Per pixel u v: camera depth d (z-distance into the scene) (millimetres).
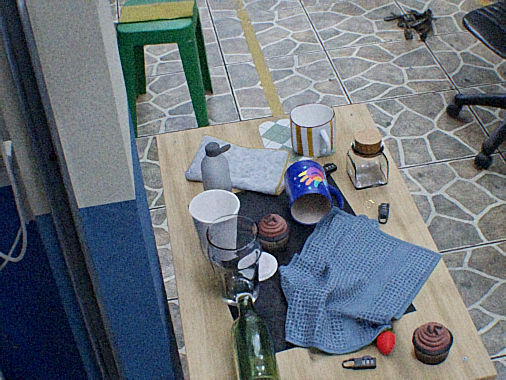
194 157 1730
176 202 1652
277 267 1488
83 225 1210
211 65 3614
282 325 1381
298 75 3495
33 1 977
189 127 3257
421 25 3707
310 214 1587
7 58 971
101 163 1145
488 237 2645
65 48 1025
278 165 1705
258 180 1671
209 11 4021
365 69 3494
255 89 3435
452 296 1399
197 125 3264
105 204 1192
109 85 1070
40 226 1198
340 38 3716
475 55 3525
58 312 1980
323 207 1583
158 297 1380
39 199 1167
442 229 2693
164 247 2732
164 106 3389
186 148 1790
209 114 3317
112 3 4185
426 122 3164
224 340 1366
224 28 3871
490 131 3089
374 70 3483
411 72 3451
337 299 1389
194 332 1384
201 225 1447
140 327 1366
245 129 1828
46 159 1121
